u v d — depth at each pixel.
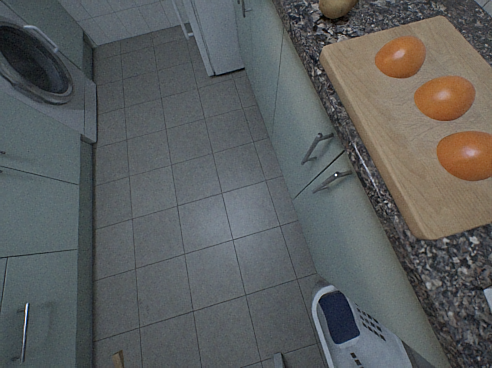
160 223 1.158
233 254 1.079
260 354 0.928
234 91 1.444
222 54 1.310
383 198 0.257
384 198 0.257
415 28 0.322
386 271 0.340
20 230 0.775
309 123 0.492
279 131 0.842
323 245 0.672
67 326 0.843
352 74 0.299
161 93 1.477
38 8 1.168
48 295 0.806
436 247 0.235
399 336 0.358
